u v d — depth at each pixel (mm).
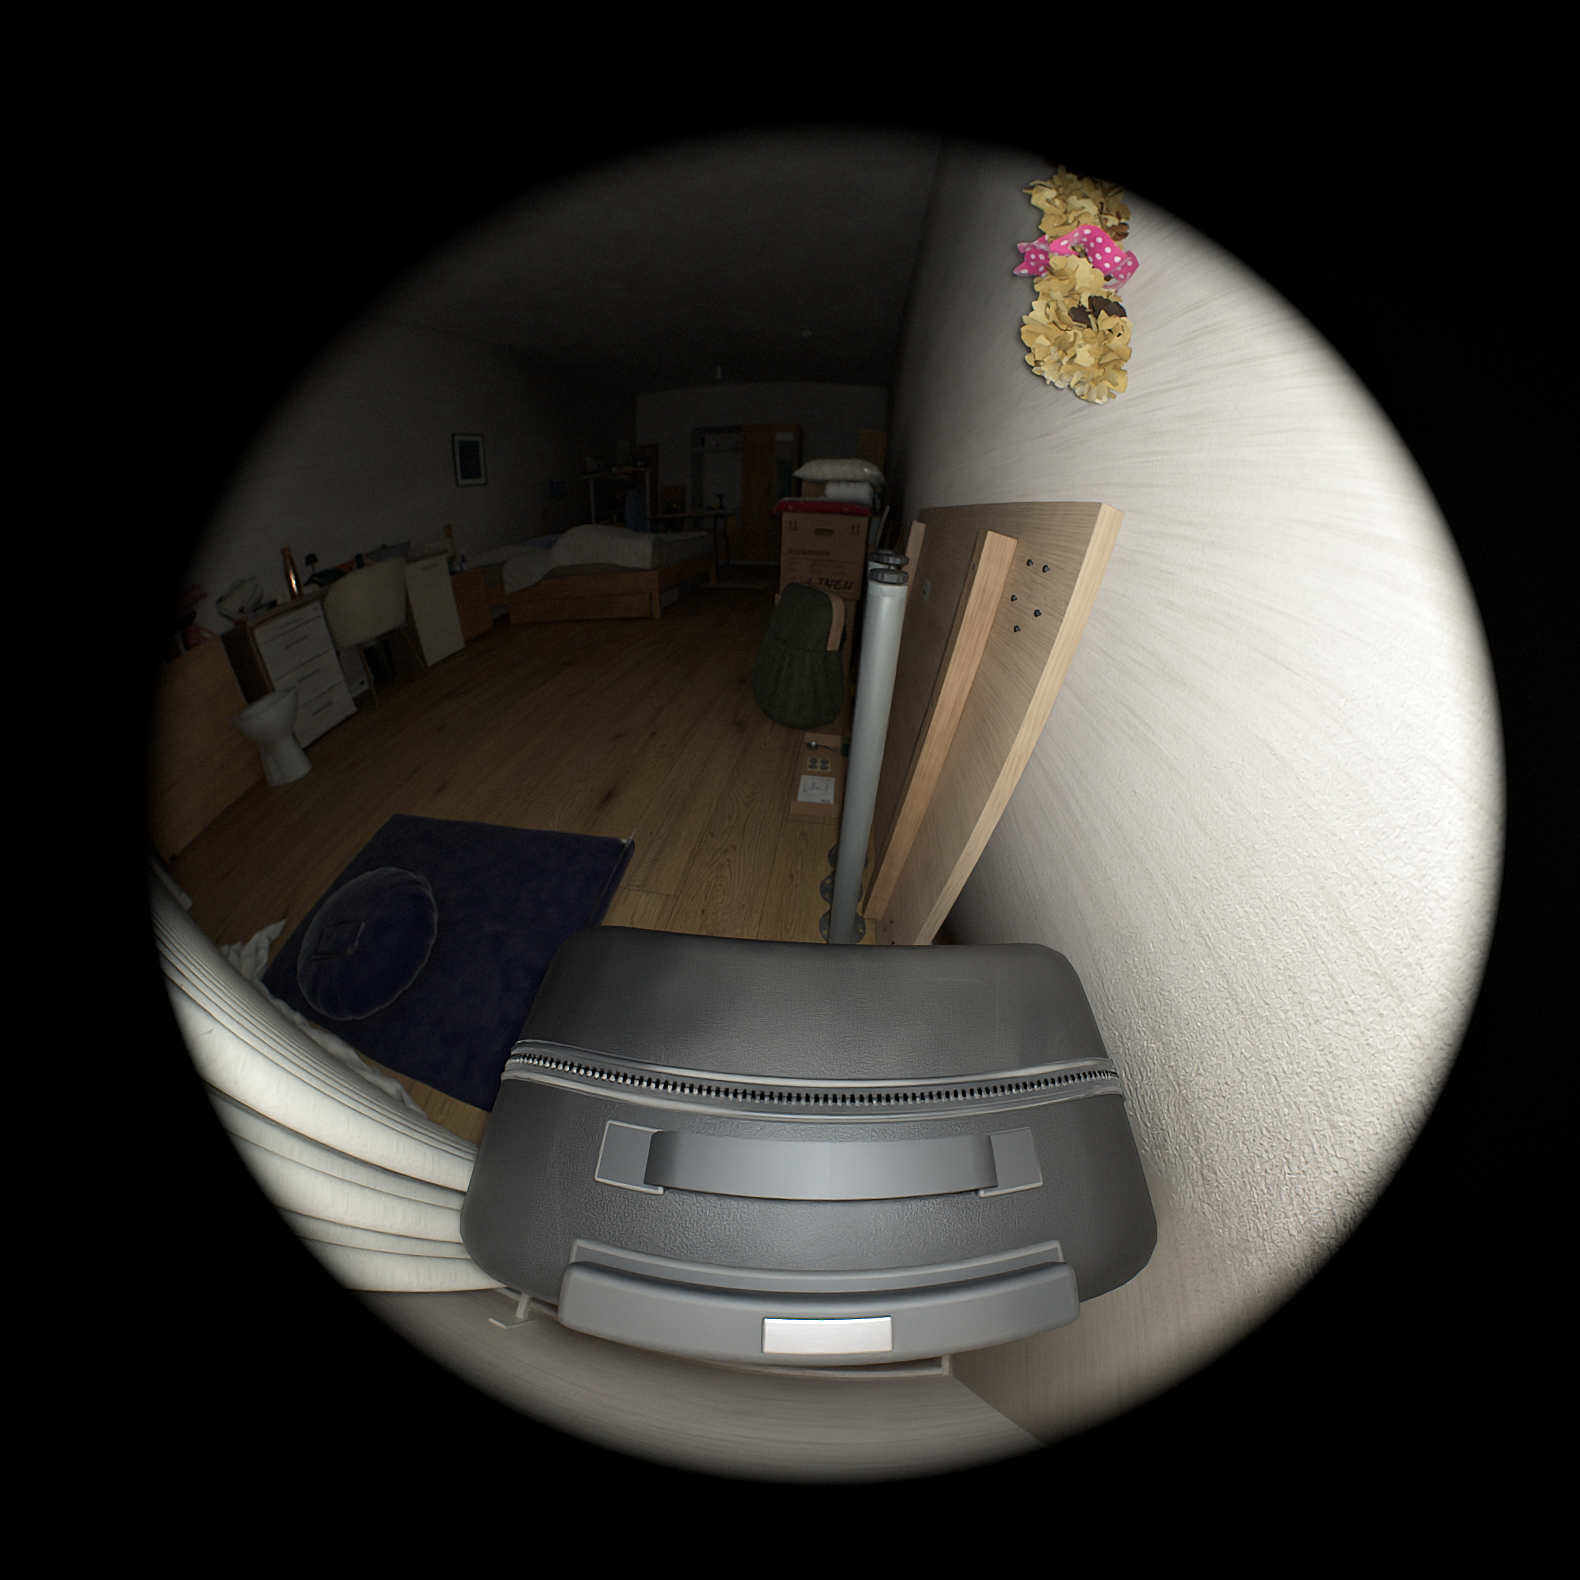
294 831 903
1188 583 204
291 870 774
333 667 1430
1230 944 164
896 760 1021
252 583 947
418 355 1351
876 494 3451
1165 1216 136
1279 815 143
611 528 2651
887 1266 113
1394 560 65
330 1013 446
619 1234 113
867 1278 107
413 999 577
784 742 1526
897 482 2282
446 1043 533
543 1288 88
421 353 1363
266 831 868
